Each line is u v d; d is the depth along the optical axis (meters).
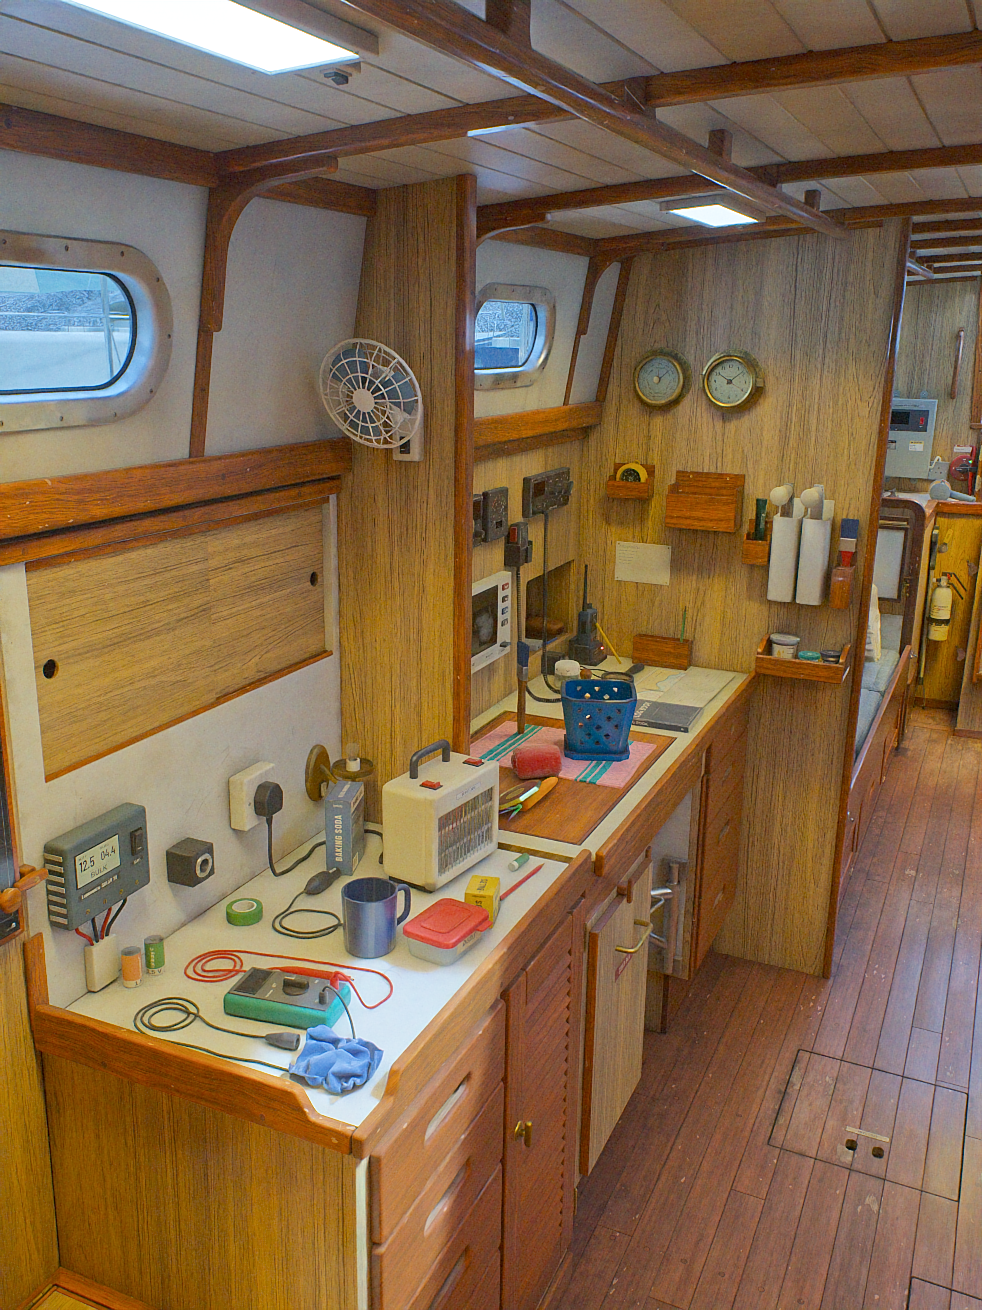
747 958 3.227
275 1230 1.376
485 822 1.923
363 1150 1.273
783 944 3.172
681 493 2.984
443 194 1.749
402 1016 1.497
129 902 1.595
